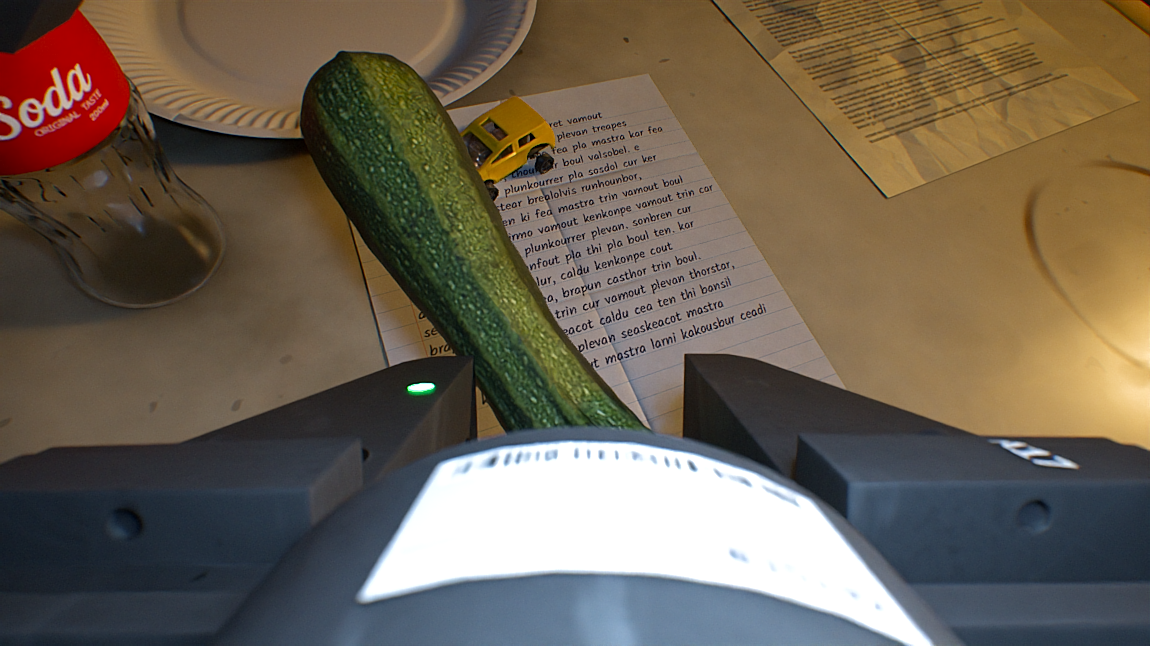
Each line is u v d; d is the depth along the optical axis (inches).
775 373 4.67
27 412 7.86
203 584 2.02
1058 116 13.40
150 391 8.18
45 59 5.59
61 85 5.78
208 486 2.11
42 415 7.87
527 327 5.37
